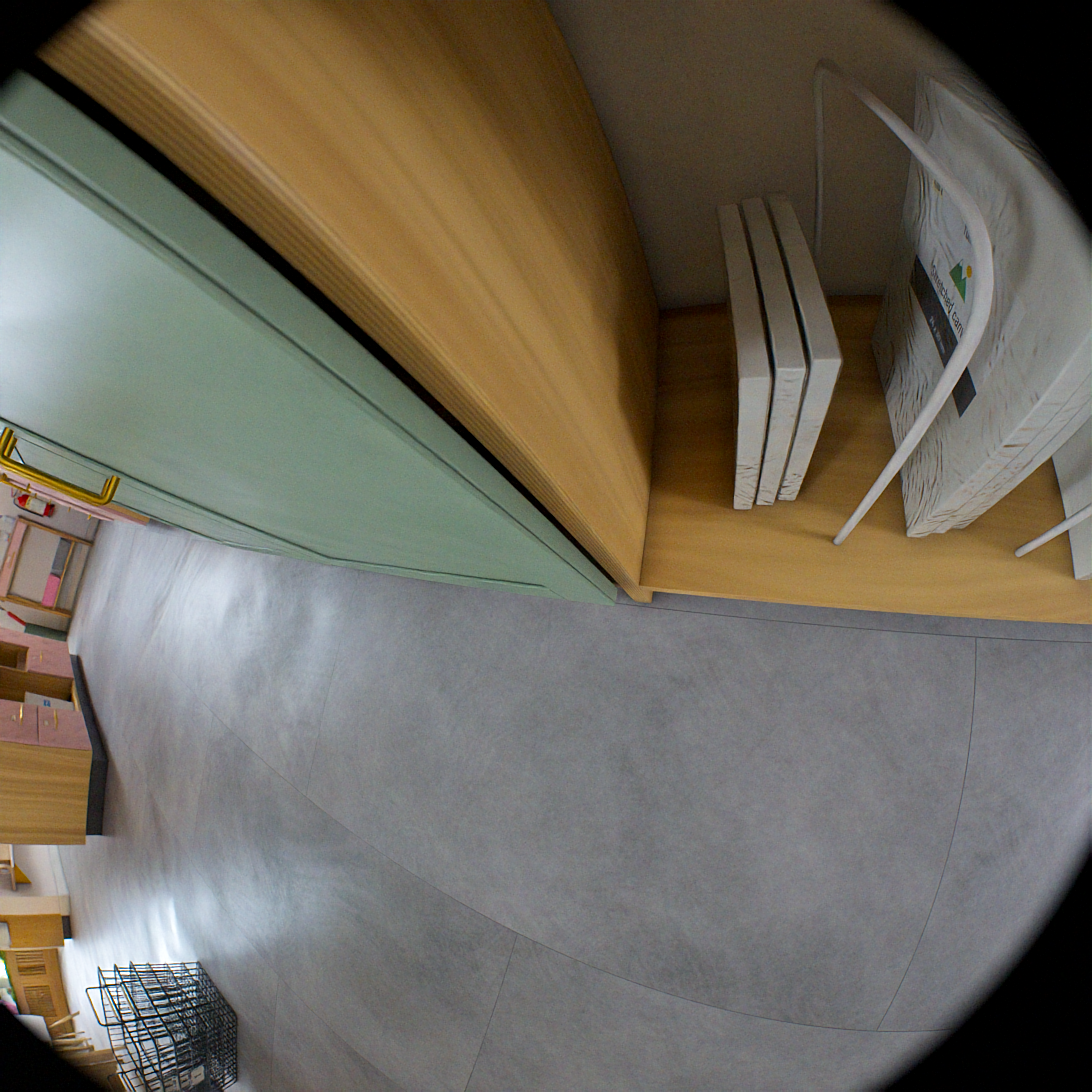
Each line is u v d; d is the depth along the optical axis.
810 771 0.321
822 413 0.218
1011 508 0.214
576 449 0.219
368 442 0.147
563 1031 0.315
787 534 0.332
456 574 0.457
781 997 0.232
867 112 0.165
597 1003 0.318
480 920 0.426
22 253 0.055
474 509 0.199
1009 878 0.151
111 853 1.116
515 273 0.152
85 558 3.285
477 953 0.408
